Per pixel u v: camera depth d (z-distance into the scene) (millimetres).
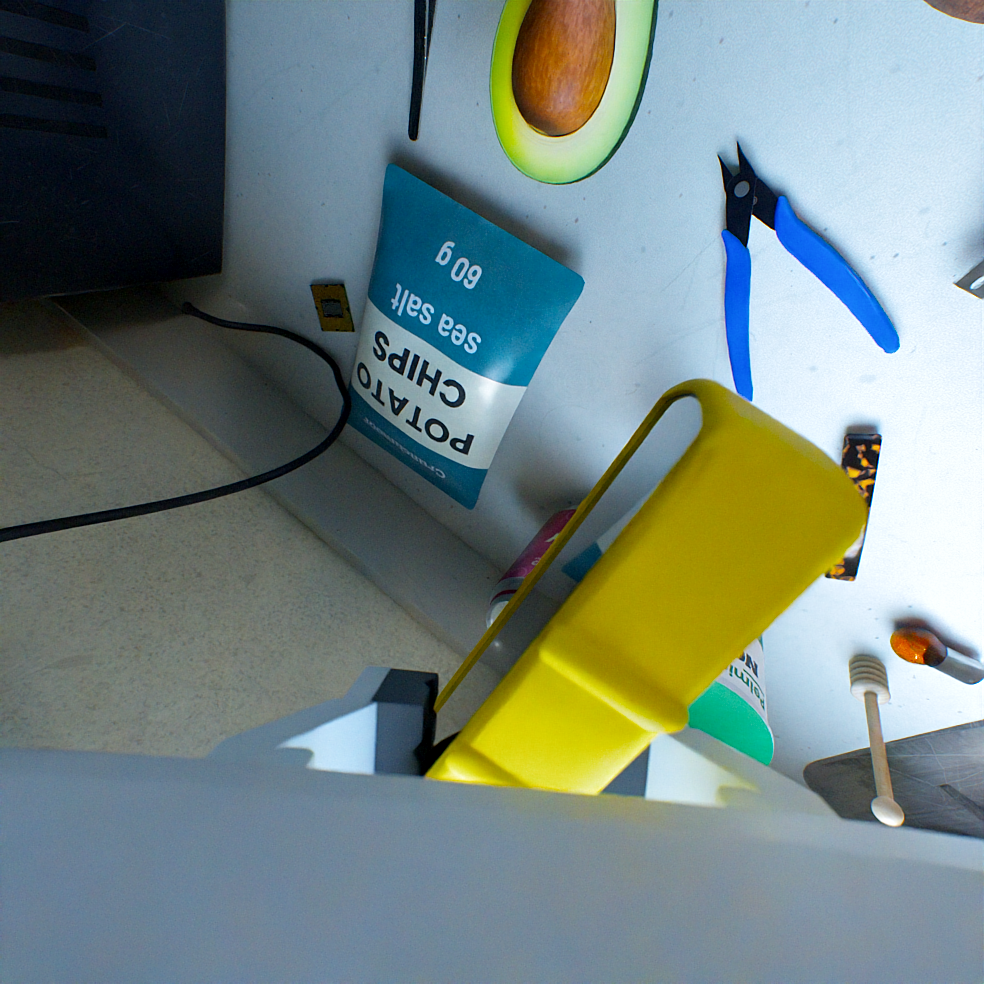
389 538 441
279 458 444
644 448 96
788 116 227
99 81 291
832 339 259
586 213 285
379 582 418
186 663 330
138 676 314
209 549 384
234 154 384
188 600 355
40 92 275
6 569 322
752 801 64
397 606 423
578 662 63
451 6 269
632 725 65
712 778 73
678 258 274
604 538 77
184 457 425
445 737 96
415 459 410
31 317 449
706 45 229
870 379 260
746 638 59
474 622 424
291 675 352
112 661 314
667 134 250
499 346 314
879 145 219
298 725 75
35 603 317
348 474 467
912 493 276
